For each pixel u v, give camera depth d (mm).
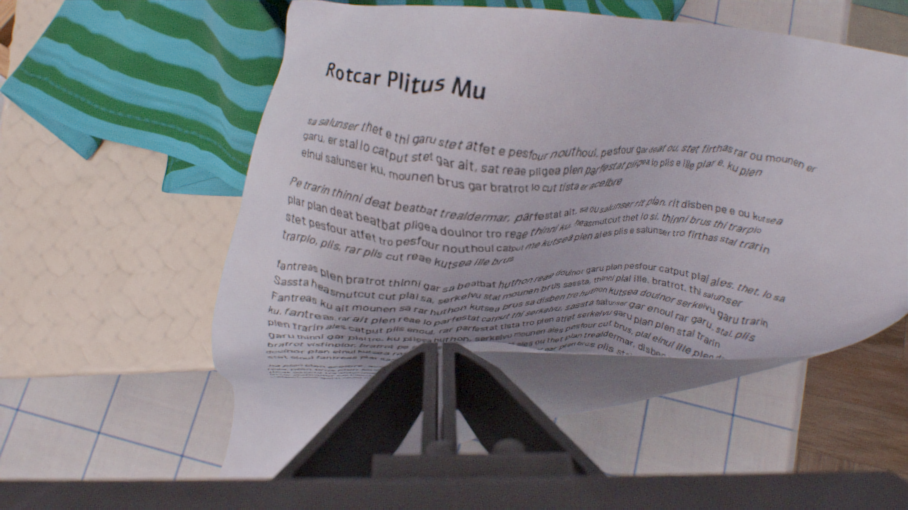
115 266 224
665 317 220
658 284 218
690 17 378
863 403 1067
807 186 201
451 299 193
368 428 125
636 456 322
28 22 245
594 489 69
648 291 219
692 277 216
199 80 215
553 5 246
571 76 165
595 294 216
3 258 224
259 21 185
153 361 217
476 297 195
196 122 224
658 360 155
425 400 114
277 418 276
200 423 322
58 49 228
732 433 325
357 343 204
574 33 161
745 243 209
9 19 259
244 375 230
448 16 171
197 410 323
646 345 223
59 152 233
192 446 319
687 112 188
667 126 187
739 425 326
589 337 228
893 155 192
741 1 381
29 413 321
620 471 320
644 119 182
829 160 198
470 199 174
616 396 193
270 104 192
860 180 195
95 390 324
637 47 167
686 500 68
